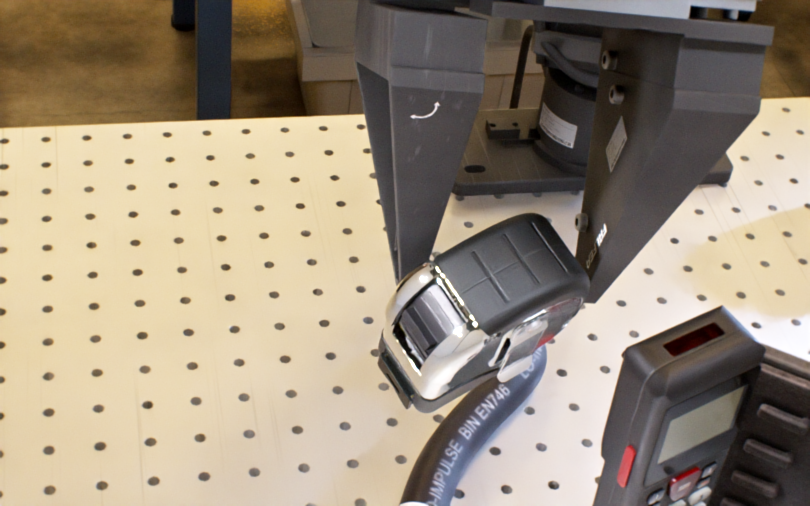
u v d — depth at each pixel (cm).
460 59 37.3
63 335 77.9
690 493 64.1
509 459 74.4
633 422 59.0
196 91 173.0
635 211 41.8
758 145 96.6
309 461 73.1
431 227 41.6
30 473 70.9
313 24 220.7
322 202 88.0
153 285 81.3
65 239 83.4
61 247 82.9
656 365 57.1
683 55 38.3
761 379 60.6
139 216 85.5
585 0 37.2
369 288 82.8
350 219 87.1
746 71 38.8
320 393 76.5
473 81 37.3
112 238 83.9
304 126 93.4
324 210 87.5
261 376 77.0
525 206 89.6
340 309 81.3
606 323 82.6
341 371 77.8
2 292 79.8
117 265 82.3
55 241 83.2
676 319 83.4
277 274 83.0
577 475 74.1
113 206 85.9
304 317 80.6
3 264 81.4
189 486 71.2
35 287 80.3
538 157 91.7
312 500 71.3
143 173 88.4
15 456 71.5
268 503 70.9
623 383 58.7
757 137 97.3
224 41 166.5
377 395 76.8
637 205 41.5
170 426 73.9
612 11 37.4
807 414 61.1
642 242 42.9
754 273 87.0
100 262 82.3
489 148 91.9
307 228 86.1
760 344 58.5
